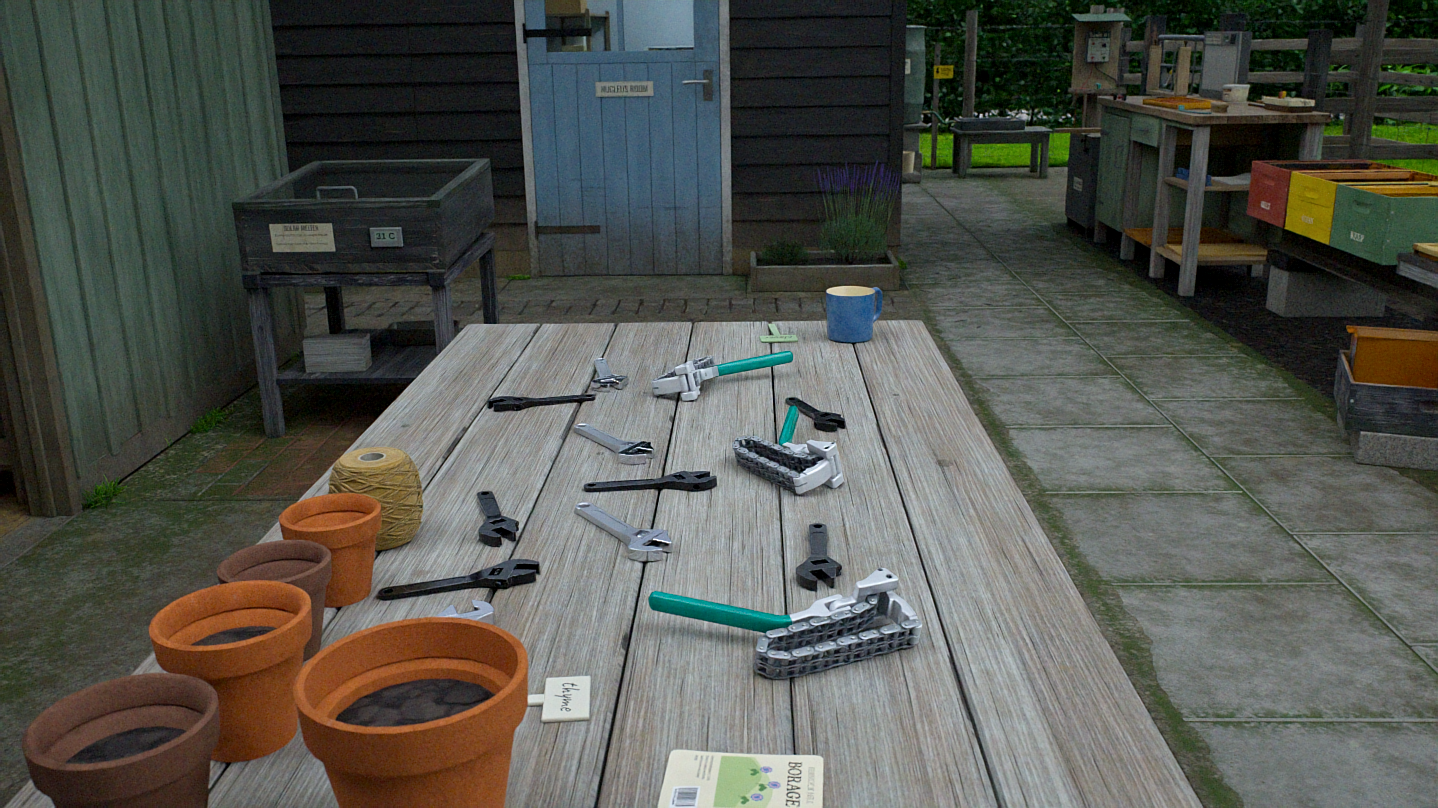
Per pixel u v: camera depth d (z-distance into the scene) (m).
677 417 1.646
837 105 6.355
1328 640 2.625
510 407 1.685
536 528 1.285
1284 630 2.671
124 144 3.753
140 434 3.825
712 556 1.210
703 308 5.871
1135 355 4.899
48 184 3.347
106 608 2.869
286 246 3.870
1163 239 6.299
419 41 6.313
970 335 5.255
